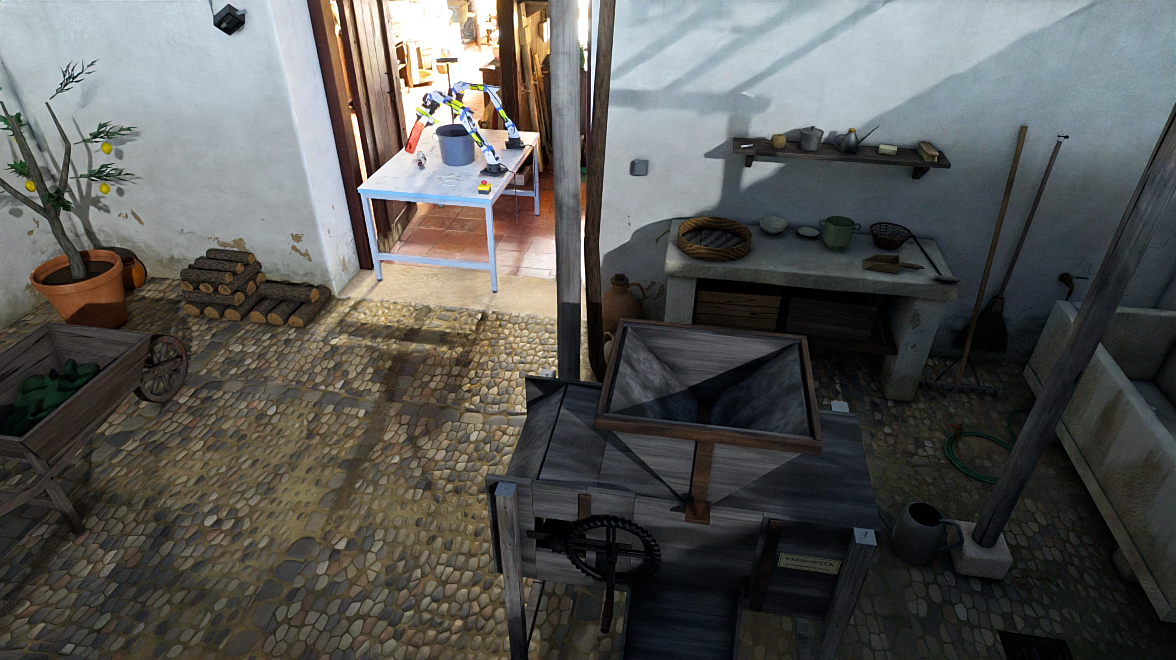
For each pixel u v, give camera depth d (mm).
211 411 3905
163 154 4539
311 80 4363
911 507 3178
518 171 6608
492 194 4652
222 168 4527
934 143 3741
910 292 3628
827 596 2099
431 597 2950
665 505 1995
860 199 3974
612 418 1855
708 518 1929
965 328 4275
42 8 4122
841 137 3800
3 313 4533
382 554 3127
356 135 7731
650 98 3847
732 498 2010
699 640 2310
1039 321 4208
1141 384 3841
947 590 3013
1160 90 3436
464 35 11666
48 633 2791
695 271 3758
